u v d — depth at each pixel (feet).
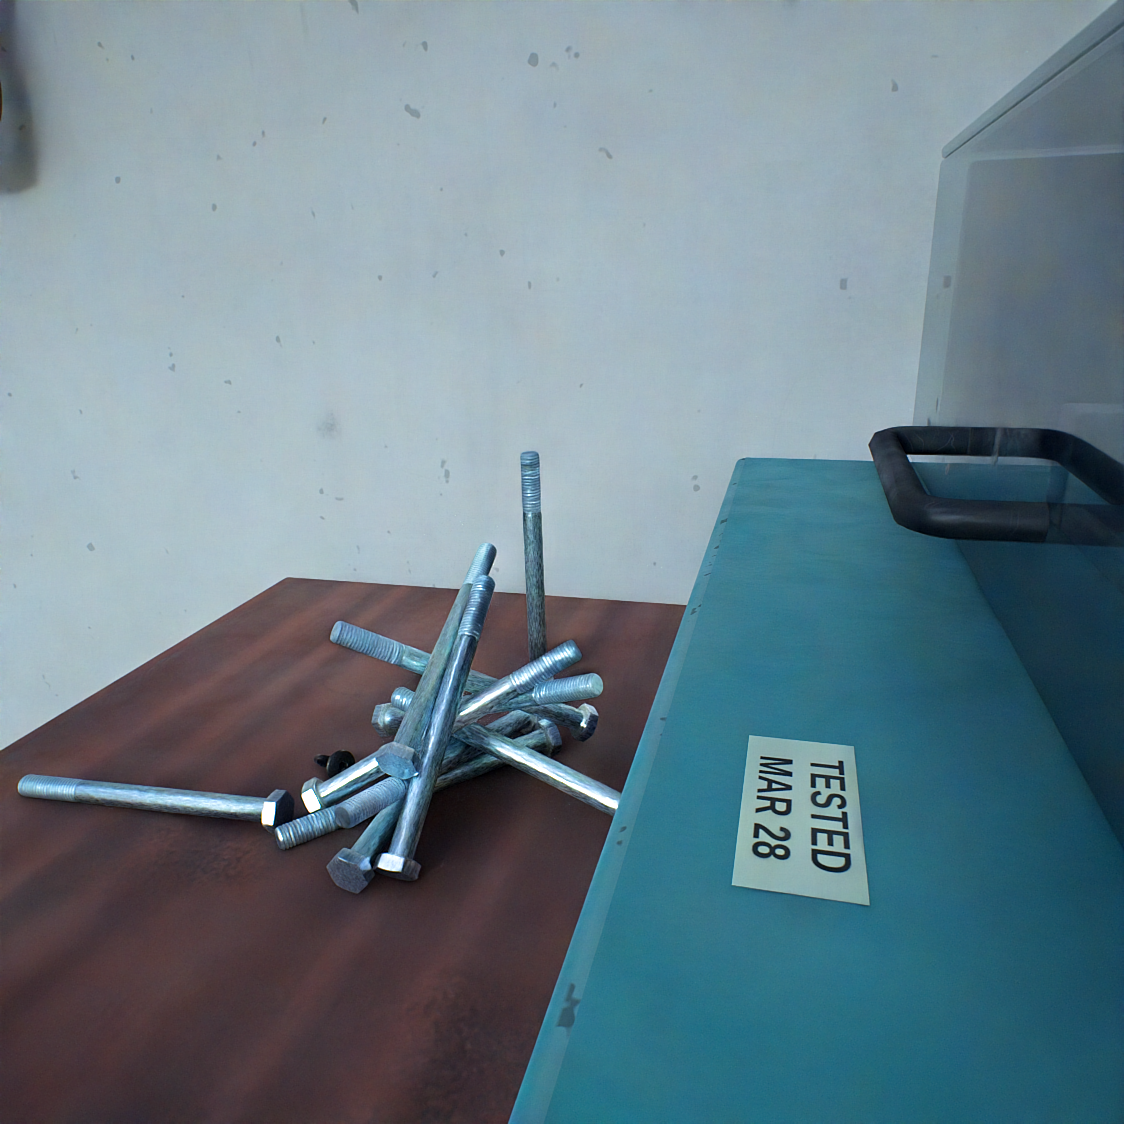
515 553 2.268
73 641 2.773
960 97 1.694
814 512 1.175
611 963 0.422
